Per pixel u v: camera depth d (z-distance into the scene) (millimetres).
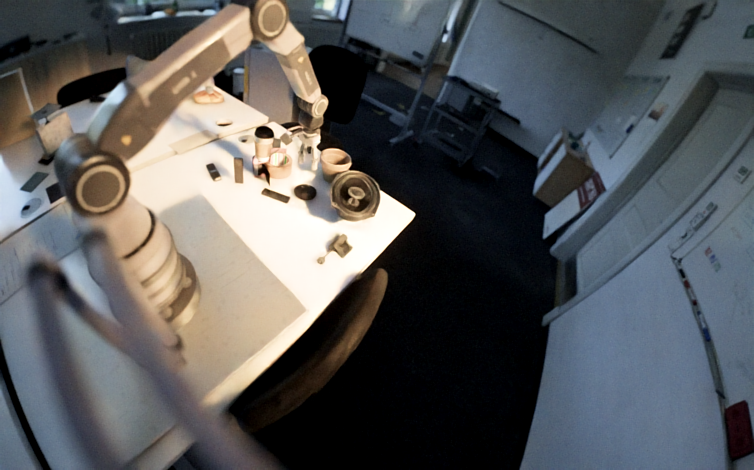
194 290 499
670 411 524
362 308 574
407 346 1379
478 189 2838
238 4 324
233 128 1032
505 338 1588
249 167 903
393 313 1497
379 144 2852
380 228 887
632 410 678
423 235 2037
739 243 534
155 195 691
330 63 1461
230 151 934
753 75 553
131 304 104
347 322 559
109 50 1646
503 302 1800
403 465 961
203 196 730
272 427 934
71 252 478
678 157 1333
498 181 3063
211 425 79
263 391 474
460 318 1603
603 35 2828
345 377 1177
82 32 1441
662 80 1649
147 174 732
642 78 2148
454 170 2912
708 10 964
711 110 1049
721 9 817
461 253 2026
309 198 868
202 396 89
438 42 2161
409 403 1168
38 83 1158
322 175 992
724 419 303
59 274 120
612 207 1899
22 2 751
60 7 1108
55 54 1168
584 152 2896
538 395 1288
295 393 415
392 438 1035
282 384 442
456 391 1267
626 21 2523
